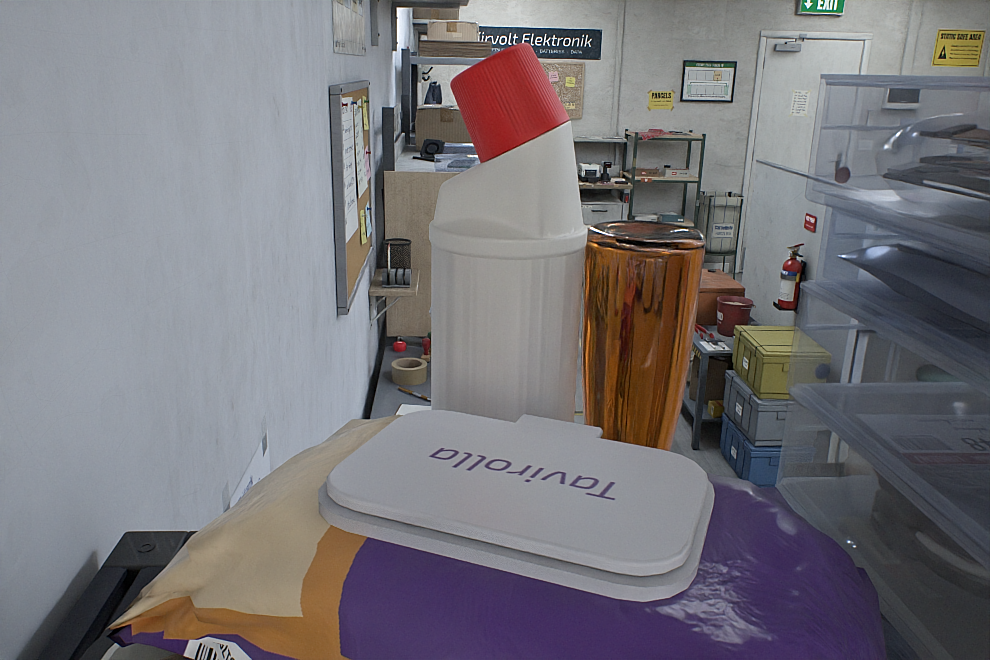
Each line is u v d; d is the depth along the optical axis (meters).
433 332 0.363
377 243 2.517
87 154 0.479
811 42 6.836
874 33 6.839
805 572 0.212
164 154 0.610
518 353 0.341
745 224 7.289
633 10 6.681
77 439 0.468
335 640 0.196
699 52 6.811
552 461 0.237
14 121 0.398
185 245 0.661
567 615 0.186
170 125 0.623
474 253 0.330
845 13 6.777
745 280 4.490
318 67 1.339
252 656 0.209
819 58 6.879
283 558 0.210
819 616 0.198
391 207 2.411
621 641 0.181
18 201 0.402
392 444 0.244
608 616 0.184
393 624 0.191
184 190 0.657
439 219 0.348
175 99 0.634
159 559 0.471
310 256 1.272
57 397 0.444
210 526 0.223
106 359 0.508
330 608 0.197
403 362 2.294
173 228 0.631
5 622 0.393
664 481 0.227
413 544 0.207
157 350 0.598
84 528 0.478
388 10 2.926
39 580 0.425
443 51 3.397
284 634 0.204
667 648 0.179
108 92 0.508
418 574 0.198
